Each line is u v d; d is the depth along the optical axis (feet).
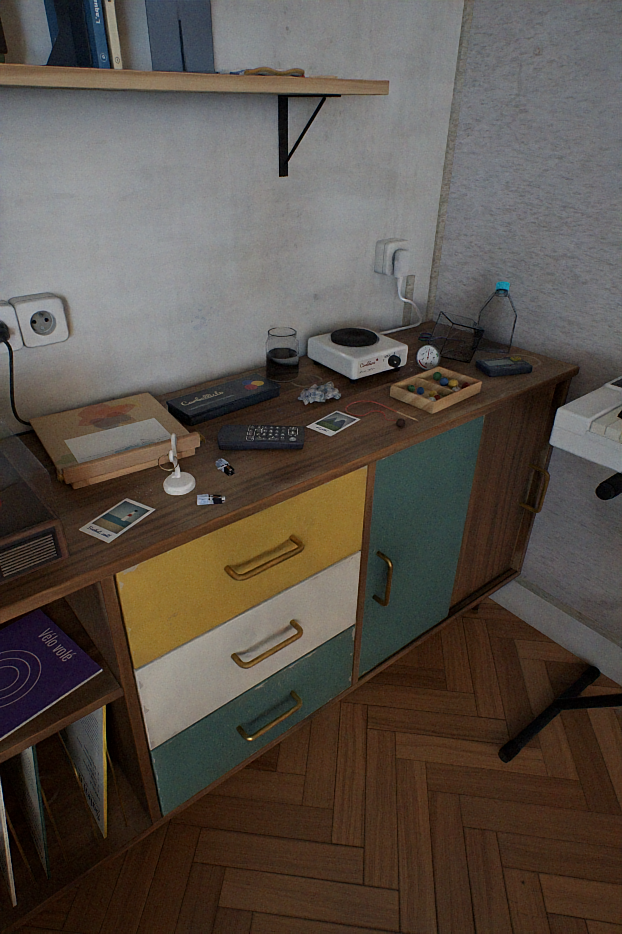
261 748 3.766
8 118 2.788
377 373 4.124
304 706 3.875
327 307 4.461
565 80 3.817
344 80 3.112
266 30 3.351
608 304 4.032
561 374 4.129
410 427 3.432
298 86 2.968
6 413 3.327
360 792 4.097
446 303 5.070
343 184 4.093
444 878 3.659
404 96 4.109
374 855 3.762
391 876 3.664
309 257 4.168
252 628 3.192
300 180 3.872
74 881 3.141
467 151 4.486
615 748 4.401
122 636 2.635
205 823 3.919
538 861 3.748
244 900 3.551
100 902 3.544
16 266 3.056
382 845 3.812
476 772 4.228
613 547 4.576
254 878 3.649
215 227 3.639
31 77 2.291
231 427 3.297
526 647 5.198
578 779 4.197
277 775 4.195
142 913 3.497
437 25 4.041
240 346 4.116
